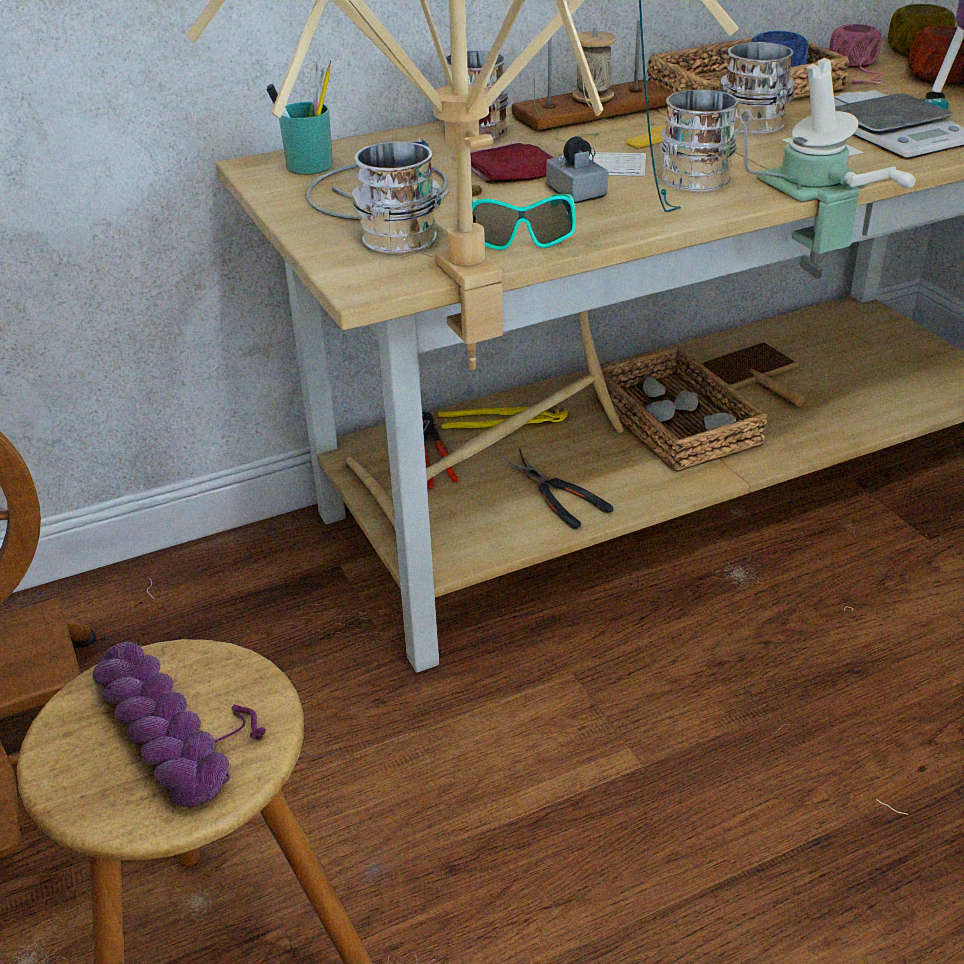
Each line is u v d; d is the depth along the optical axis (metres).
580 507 2.088
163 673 1.332
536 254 1.609
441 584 1.930
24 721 1.940
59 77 1.793
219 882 1.678
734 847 1.702
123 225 1.952
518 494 2.125
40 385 2.034
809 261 1.832
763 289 2.655
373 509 2.100
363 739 1.888
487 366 2.430
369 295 1.523
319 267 1.595
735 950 1.570
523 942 1.588
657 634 2.065
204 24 1.405
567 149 1.744
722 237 1.694
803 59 2.114
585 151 1.747
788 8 2.296
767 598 2.133
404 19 1.978
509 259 1.598
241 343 2.159
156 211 1.964
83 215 1.916
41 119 1.813
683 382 2.402
